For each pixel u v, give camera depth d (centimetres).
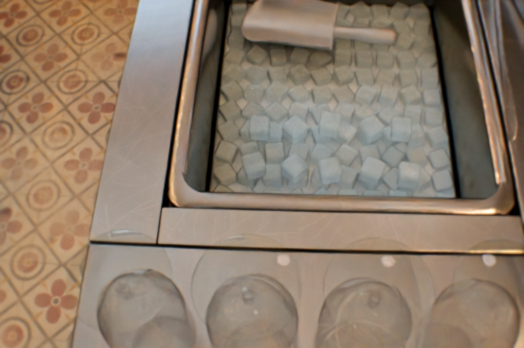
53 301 149.1
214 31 79.4
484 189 64.1
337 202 59.8
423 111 80.2
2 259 155.2
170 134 64.5
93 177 167.1
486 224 58.0
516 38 70.1
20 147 173.1
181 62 69.5
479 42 69.8
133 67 69.4
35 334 144.8
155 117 65.6
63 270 153.3
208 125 76.6
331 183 75.2
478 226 57.9
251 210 59.8
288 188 75.0
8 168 169.6
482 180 64.9
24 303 148.9
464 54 72.5
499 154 62.0
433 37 87.3
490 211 58.9
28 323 146.3
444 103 82.6
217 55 83.4
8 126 177.2
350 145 77.9
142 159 63.0
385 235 57.8
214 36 79.6
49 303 148.9
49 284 151.5
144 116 65.8
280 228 58.6
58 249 156.4
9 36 196.3
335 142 78.2
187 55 70.4
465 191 71.5
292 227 58.6
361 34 80.8
